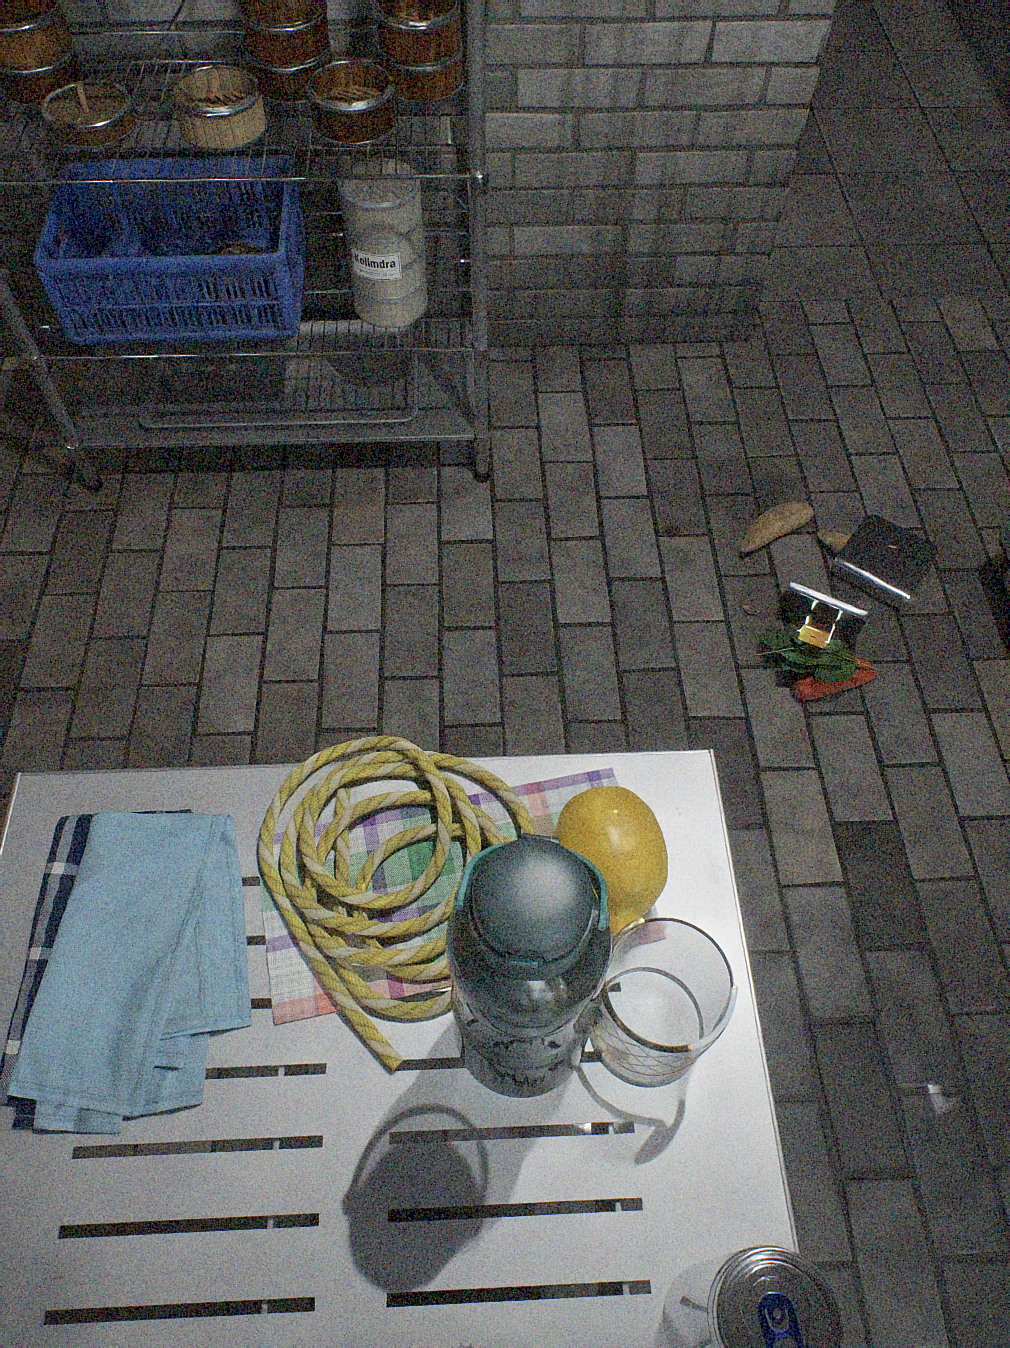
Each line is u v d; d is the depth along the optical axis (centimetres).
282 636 184.9
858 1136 140.9
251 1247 58.7
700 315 223.0
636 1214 59.8
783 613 189.3
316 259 206.7
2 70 154.8
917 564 188.1
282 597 189.6
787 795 168.9
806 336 231.2
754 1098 63.4
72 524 198.5
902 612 189.6
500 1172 60.9
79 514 199.9
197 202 185.1
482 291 168.1
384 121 154.0
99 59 172.9
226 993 65.8
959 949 155.1
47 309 213.9
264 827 71.6
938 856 163.5
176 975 65.4
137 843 69.5
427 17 159.4
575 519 200.9
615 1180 60.8
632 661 182.8
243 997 66.1
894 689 180.3
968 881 161.2
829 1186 137.4
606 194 197.8
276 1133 61.9
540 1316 57.0
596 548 196.8
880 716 177.3
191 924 67.5
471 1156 61.4
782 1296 44.3
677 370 224.8
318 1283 57.8
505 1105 63.0
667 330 225.6
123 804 73.6
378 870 70.9
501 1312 57.1
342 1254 58.5
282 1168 60.9
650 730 175.3
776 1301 44.3
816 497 204.6
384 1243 58.9
